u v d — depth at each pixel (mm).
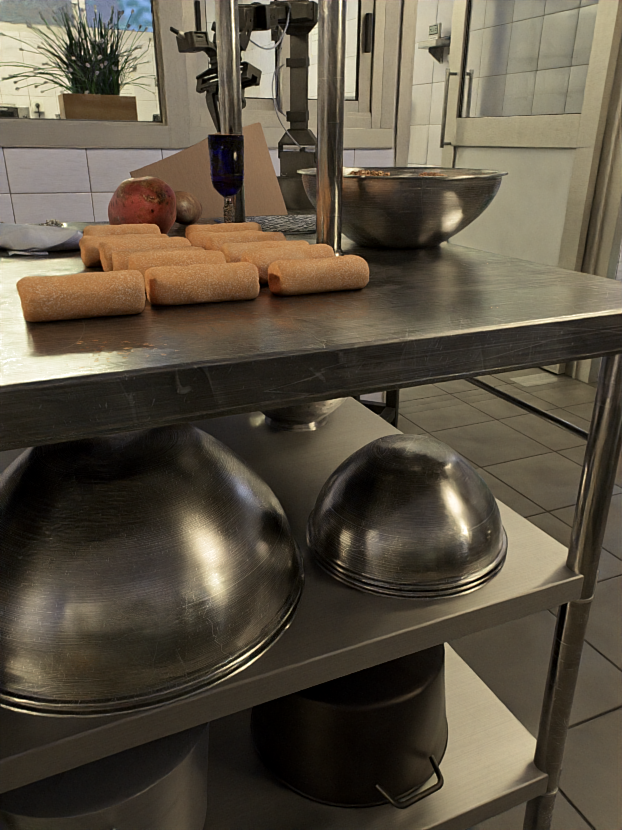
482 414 2577
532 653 1389
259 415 1246
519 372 3040
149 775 701
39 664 596
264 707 914
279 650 678
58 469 650
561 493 2010
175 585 615
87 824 677
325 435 1165
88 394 452
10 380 439
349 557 771
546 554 837
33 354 491
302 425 1179
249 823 852
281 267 663
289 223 1200
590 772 1136
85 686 598
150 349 505
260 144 1367
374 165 2170
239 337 537
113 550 609
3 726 593
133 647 598
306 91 1636
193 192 1302
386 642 701
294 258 723
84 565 603
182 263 678
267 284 729
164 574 614
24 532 622
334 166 811
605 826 1050
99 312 583
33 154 1774
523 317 601
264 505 728
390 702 837
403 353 545
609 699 1280
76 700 600
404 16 2038
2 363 471
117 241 765
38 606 597
